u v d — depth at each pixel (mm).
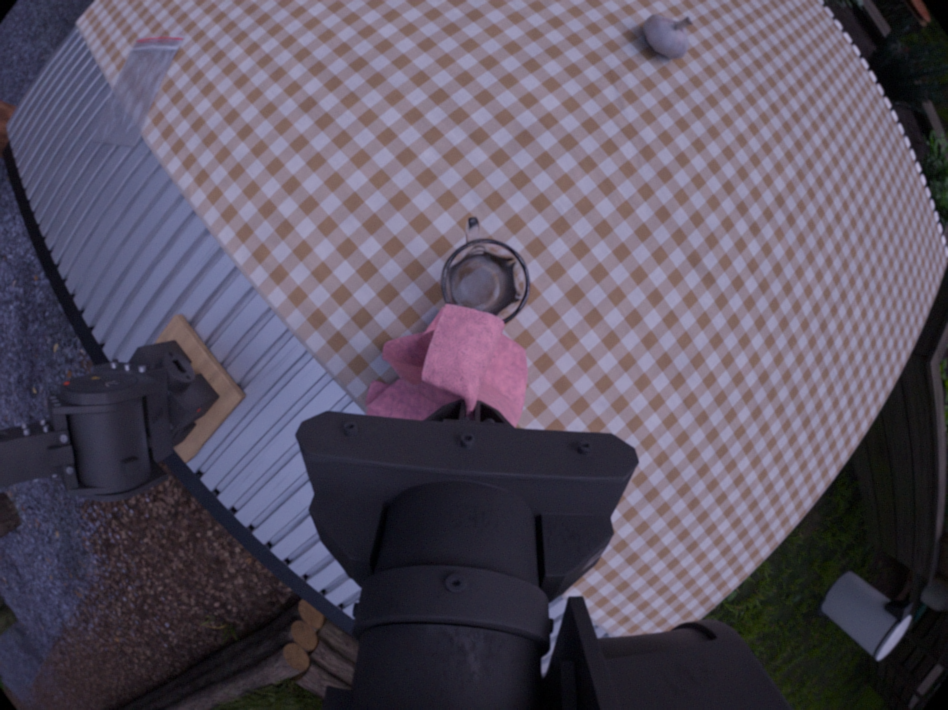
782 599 1496
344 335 401
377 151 377
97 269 367
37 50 836
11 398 1094
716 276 418
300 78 358
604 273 409
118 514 1200
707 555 473
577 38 370
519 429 135
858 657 1832
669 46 345
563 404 425
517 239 399
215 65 344
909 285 448
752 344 433
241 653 1139
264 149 367
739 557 480
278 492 420
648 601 476
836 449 471
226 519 424
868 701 2145
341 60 358
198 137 357
